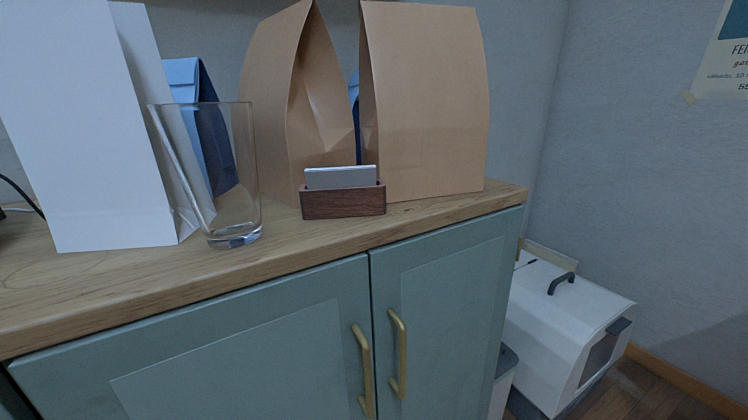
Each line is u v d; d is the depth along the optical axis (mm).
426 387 508
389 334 412
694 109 800
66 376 228
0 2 239
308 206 367
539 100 1097
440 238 401
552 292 815
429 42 399
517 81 1004
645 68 870
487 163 1062
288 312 314
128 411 261
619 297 806
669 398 928
